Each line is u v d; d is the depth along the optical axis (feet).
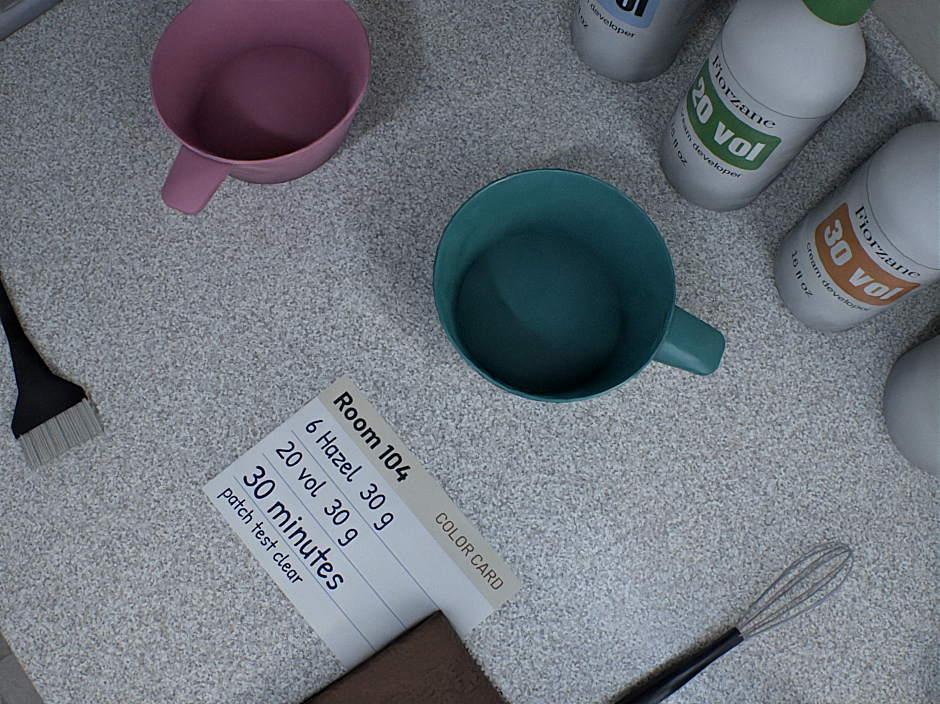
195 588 1.536
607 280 1.687
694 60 1.828
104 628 1.510
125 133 1.740
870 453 1.638
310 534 1.564
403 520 1.576
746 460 1.627
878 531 1.602
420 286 1.684
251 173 1.605
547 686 1.518
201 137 1.728
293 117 1.745
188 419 1.608
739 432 1.639
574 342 1.656
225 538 1.560
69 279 1.663
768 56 1.264
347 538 1.565
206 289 1.668
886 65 1.488
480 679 1.493
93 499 1.565
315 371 1.638
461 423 1.625
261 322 1.656
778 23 1.238
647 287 1.577
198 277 1.673
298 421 1.611
